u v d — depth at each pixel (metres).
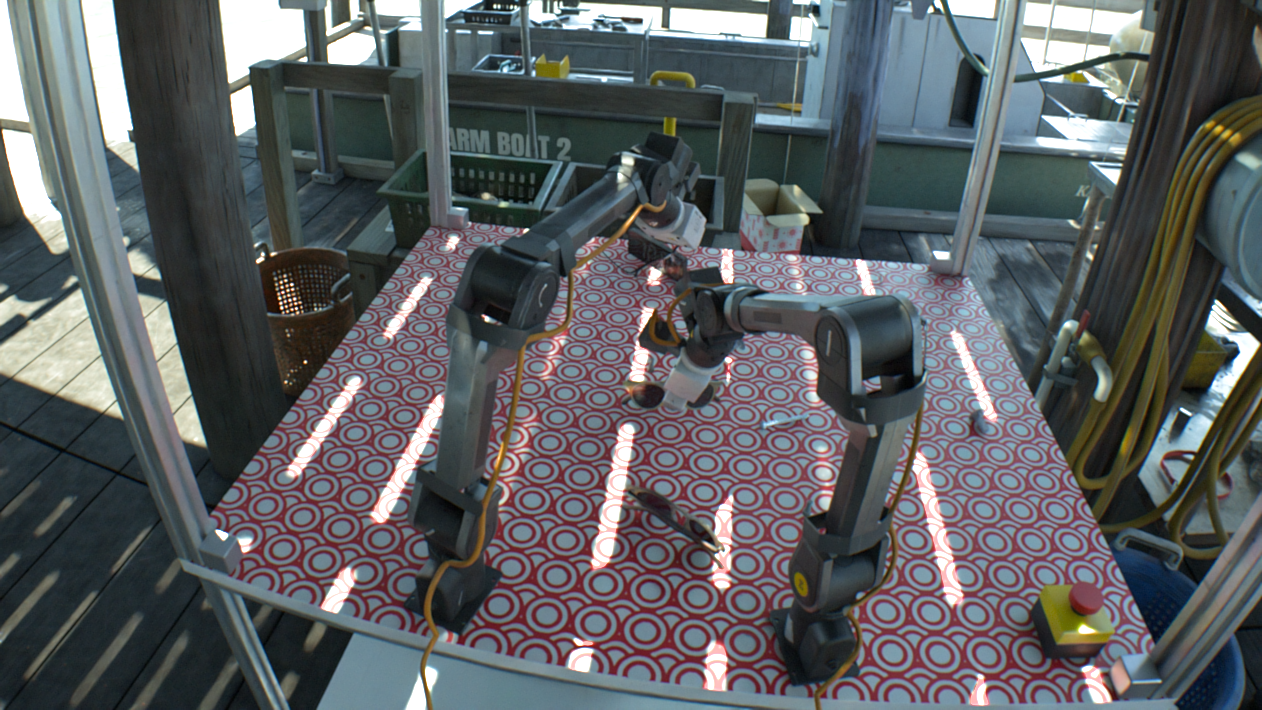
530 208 1.874
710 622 0.716
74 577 1.484
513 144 3.935
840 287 1.397
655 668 0.663
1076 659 0.603
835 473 0.929
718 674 0.652
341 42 6.945
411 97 2.232
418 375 1.147
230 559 0.751
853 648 0.620
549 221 0.797
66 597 1.424
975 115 3.528
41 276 2.817
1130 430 1.052
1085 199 3.347
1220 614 0.485
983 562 0.753
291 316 2.099
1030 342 2.477
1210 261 1.096
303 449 0.969
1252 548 0.469
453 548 0.693
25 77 3.306
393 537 0.831
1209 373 1.658
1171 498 1.214
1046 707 0.565
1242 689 0.848
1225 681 0.889
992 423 0.993
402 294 1.376
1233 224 0.896
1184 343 1.151
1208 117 1.054
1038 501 0.832
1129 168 1.264
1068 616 0.612
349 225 3.436
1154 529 1.573
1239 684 0.857
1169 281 1.144
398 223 2.001
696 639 0.696
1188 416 1.517
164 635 1.381
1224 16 1.003
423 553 0.810
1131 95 3.917
